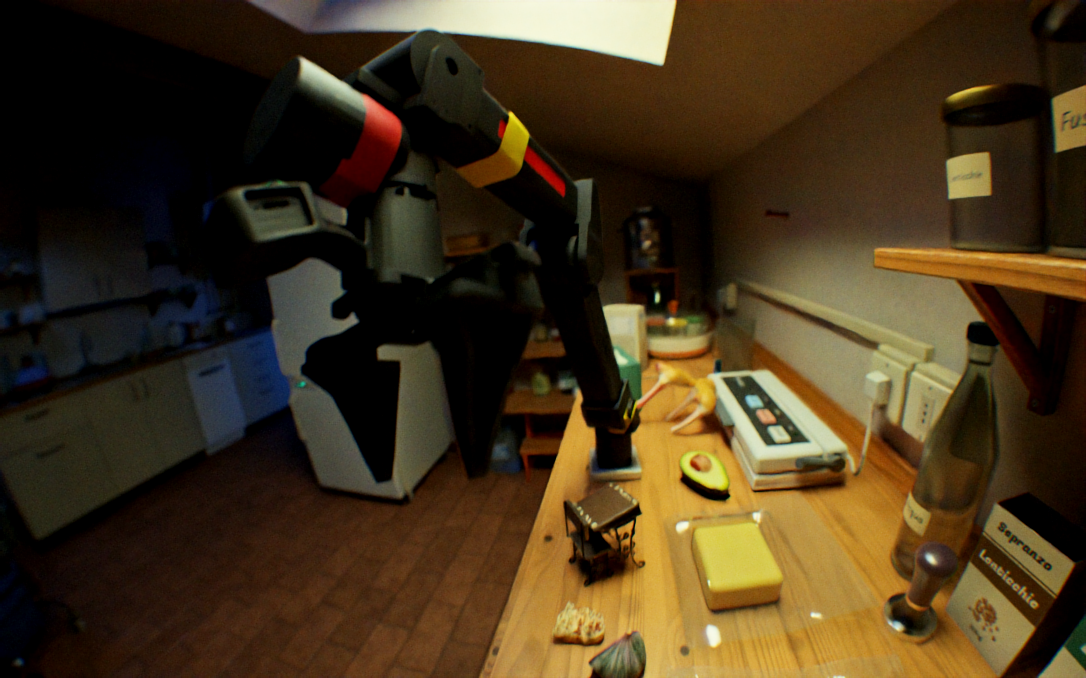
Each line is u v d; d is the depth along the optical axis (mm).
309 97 140
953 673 167
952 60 255
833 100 530
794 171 750
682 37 557
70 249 1524
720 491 487
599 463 599
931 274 222
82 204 1727
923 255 229
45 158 1403
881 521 372
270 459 2421
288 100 134
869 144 459
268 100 152
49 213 1361
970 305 303
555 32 707
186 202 2664
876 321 506
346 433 1798
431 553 1532
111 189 1946
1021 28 162
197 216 2655
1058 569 126
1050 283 117
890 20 302
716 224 1553
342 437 1811
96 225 1696
